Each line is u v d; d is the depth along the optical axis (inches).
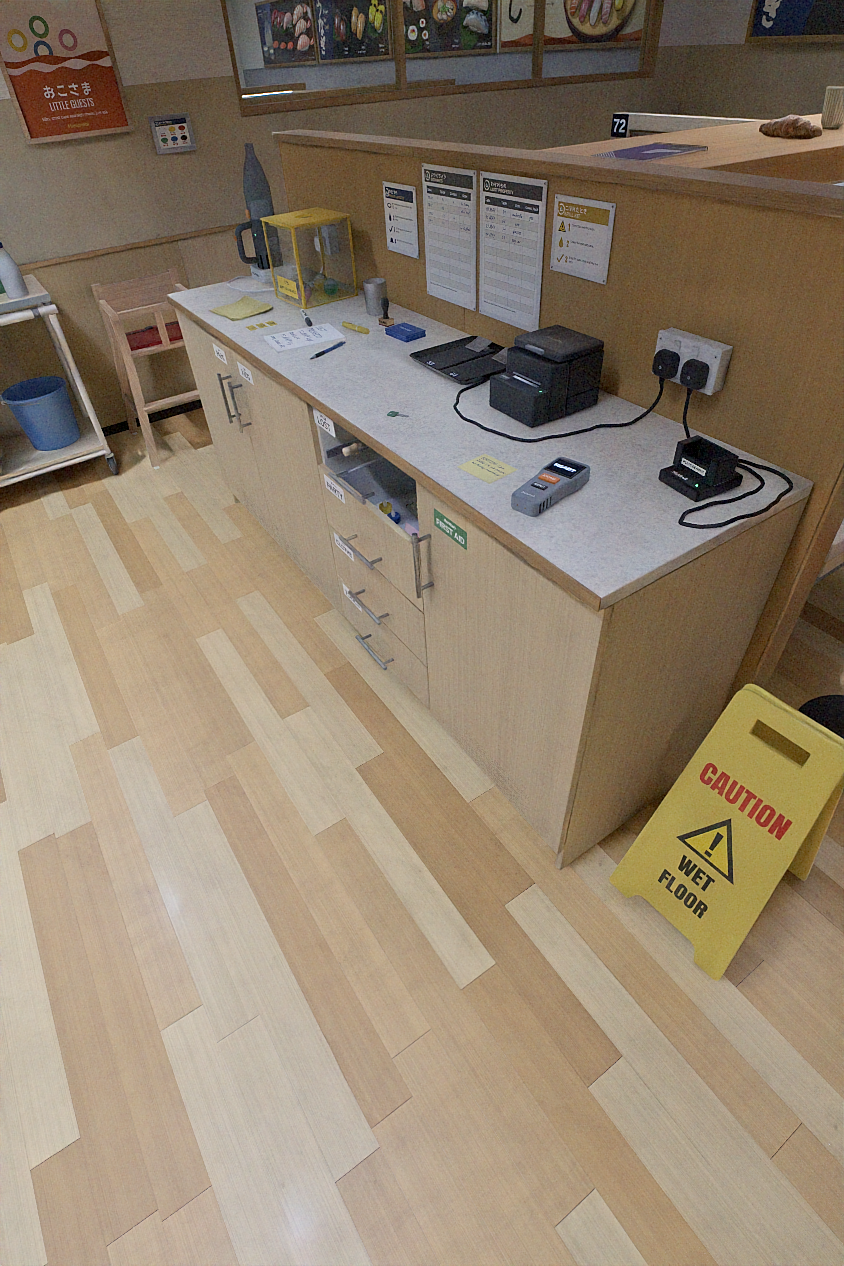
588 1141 45.20
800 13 138.46
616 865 60.51
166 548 103.51
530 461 48.26
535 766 53.80
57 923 58.97
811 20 137.38
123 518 111.06
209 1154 45.70
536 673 47.25
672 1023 50.47
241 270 132.51
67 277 116.36
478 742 62.14
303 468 72.03
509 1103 47.19
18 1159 45.79
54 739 75.34
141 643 87.00
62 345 105.47
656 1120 45.86
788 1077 47.25
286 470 77.58
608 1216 42.08
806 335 40.97
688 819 50.80
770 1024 49.95
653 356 51.55
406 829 64.49
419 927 57.24
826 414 42.01
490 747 60.17
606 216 49.45
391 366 63.87
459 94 137.45
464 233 63.78
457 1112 46.94
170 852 63.86
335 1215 42.88
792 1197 42.11
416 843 63.31
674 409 52.00
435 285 71.29
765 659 55.03
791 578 49.36
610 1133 45.47
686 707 54.95
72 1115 47.77
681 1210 42.05
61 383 117.16
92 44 100.84
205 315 80.26
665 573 39.14
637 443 49.54
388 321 72.59
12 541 107.67
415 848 62.92
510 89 143.48
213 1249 41.78
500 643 50.02
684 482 43.19
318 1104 47.74
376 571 66.16
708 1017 50.62
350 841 63.83
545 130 153.13
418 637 63.94
